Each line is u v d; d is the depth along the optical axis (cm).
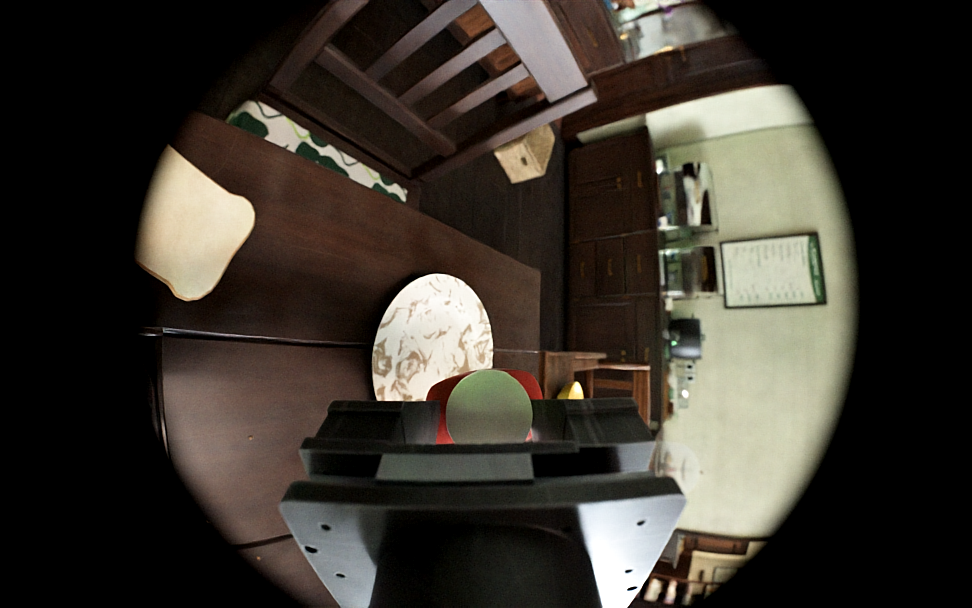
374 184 73.1
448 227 51.1
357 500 6.9
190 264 22.6
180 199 21.8
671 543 354.3
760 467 220.0
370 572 8.0
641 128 277.6
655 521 7.4
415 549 6.8
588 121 284.1
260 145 28.4
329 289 34.3
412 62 143.9
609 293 252.6
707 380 254.7
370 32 123.3
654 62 255.7
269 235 29.2
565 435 10.5
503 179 207.5
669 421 266.3
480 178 186.1
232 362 26.0
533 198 242.5
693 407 257.4
